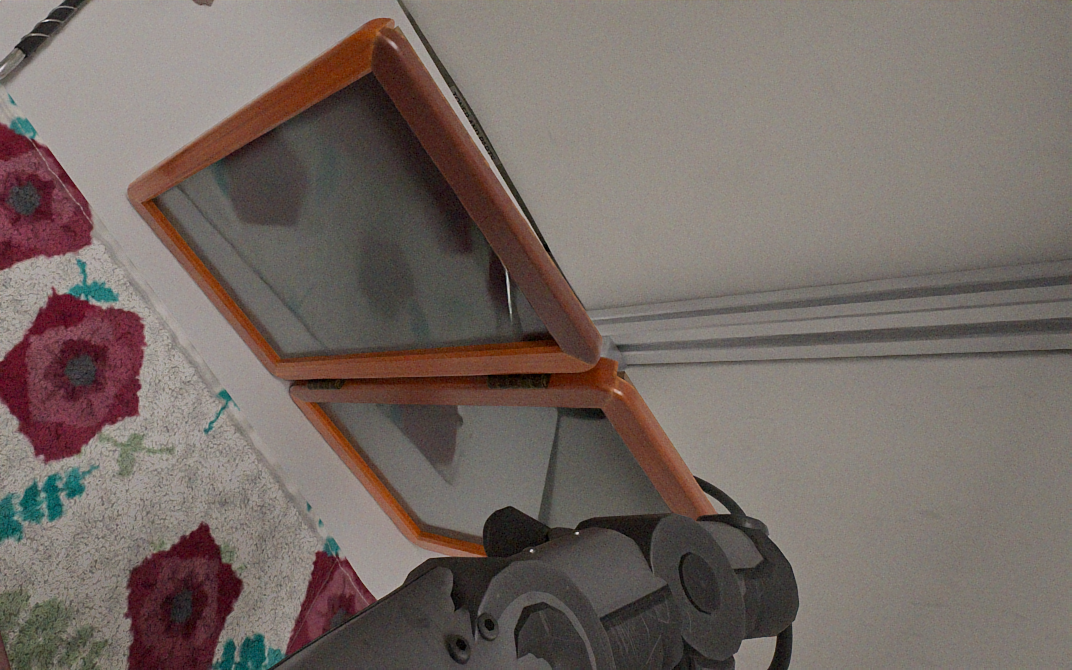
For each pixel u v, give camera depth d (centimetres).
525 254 18.1
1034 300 35.5
